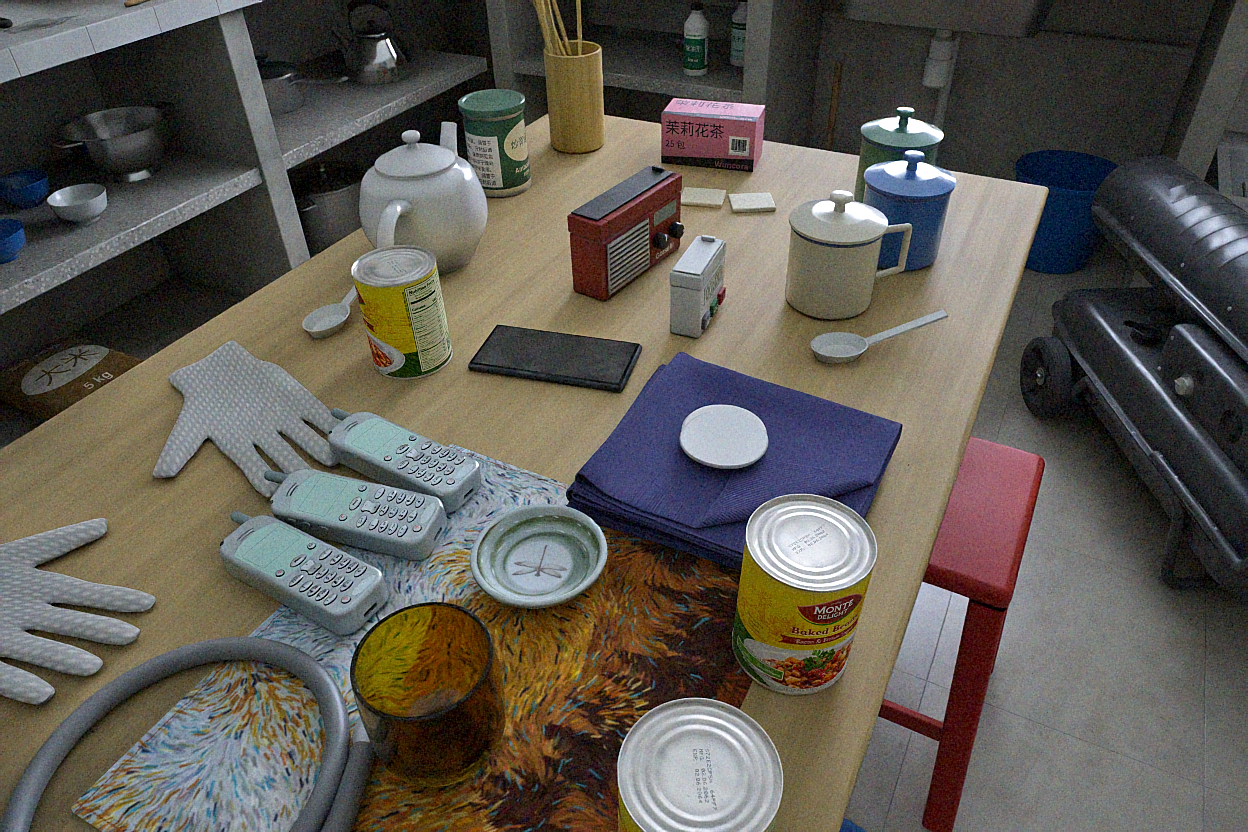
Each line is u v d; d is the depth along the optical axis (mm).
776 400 727
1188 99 2103
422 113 3285
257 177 2069
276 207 2132
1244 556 1338
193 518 677
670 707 423
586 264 900
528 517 643
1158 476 1511
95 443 753
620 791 387
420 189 897
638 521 633
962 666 1032
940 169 931
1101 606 1499
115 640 575
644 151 1242
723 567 623
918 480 690
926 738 1314
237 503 689
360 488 655
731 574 618
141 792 499
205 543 656
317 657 570
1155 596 1513
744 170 1176
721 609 593
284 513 643
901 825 1210
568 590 595
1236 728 1311
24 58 1508
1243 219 1582
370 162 3111
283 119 2320
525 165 1127
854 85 2773
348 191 2519
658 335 865
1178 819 1205
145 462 731
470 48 3376
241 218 2209
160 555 647
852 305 865
